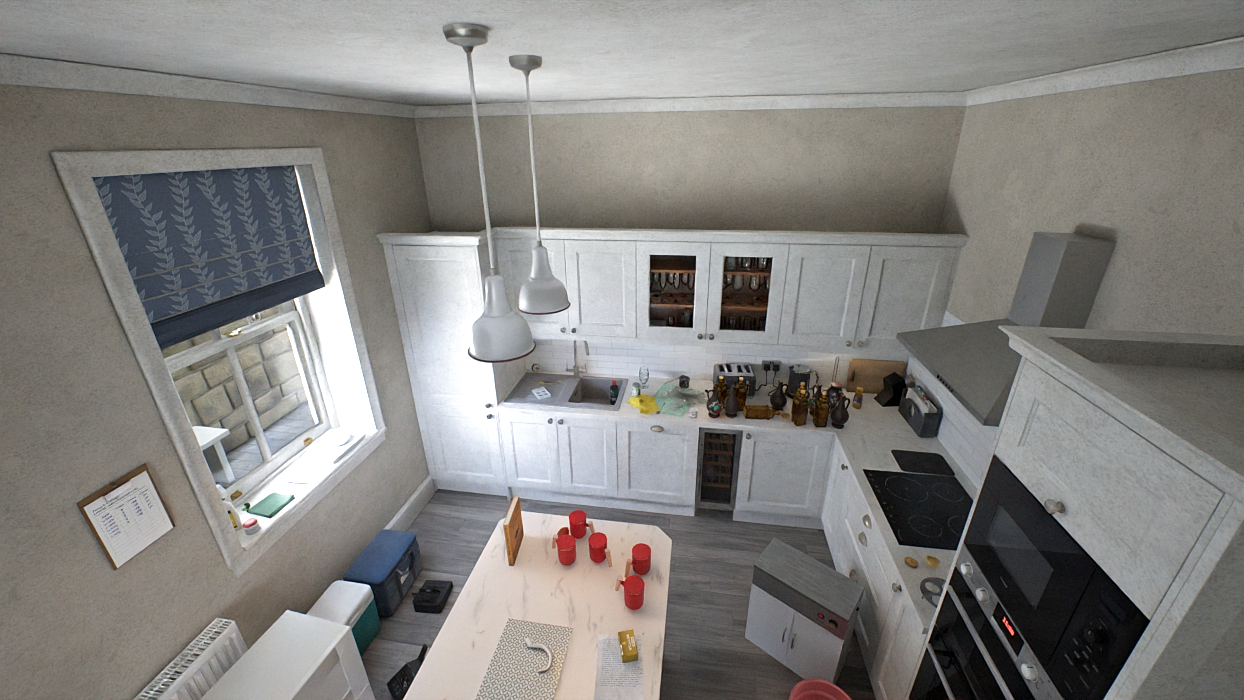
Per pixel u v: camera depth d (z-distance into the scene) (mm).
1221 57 1431
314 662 1908
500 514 3729
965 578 1637
